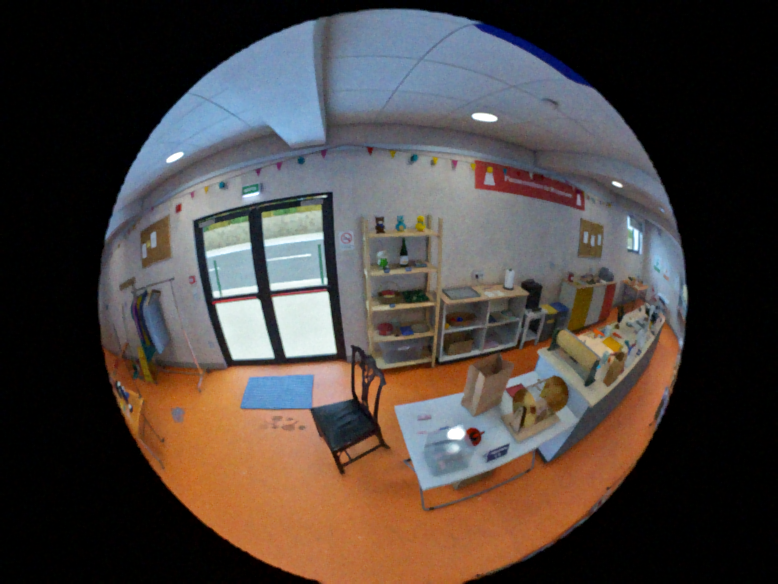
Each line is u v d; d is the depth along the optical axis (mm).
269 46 192
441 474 1124
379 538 1117
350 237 2711
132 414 679
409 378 3013
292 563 520
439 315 3042
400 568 730
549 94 752
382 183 2550
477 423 1464
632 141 377
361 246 2780
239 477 1455
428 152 2491
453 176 2655
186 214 2083
